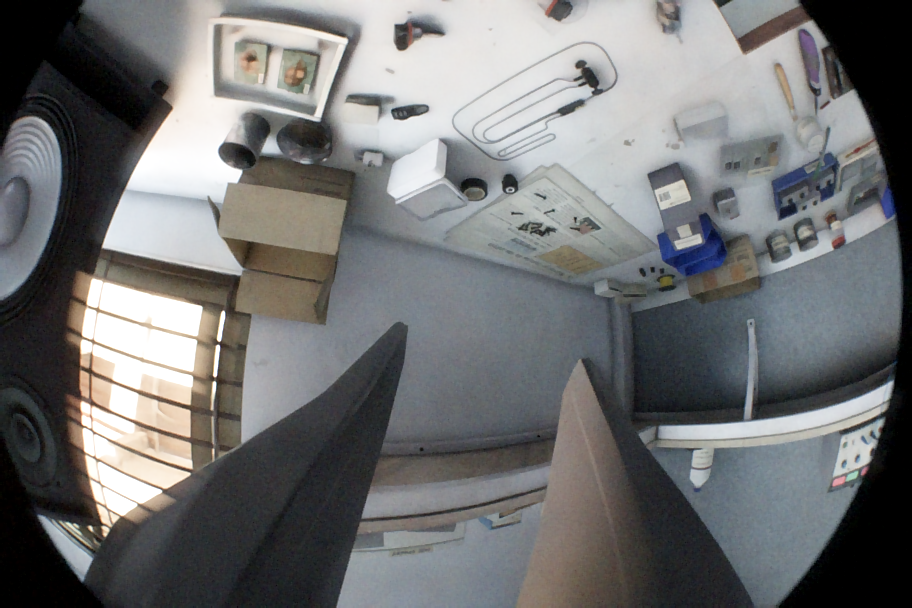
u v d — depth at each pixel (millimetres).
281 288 577
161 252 479
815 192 202
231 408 523
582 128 361
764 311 552
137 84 153
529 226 660
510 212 609
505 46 252
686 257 607
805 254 382
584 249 751
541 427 841
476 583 600
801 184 219
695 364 797
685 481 668
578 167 449
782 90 110
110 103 146
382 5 201
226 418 494
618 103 297
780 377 441
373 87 322
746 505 370
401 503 312
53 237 92
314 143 422
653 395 941
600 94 273
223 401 525
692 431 510
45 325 83
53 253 95
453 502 341
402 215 661
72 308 130
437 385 727
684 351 855
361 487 50
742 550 259
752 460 441
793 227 372
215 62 212
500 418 784
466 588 582
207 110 302
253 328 564
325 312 608
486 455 650
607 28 192
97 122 120
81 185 125
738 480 459
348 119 355
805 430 187
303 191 457
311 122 356
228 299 555
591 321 1067
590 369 58
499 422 780
